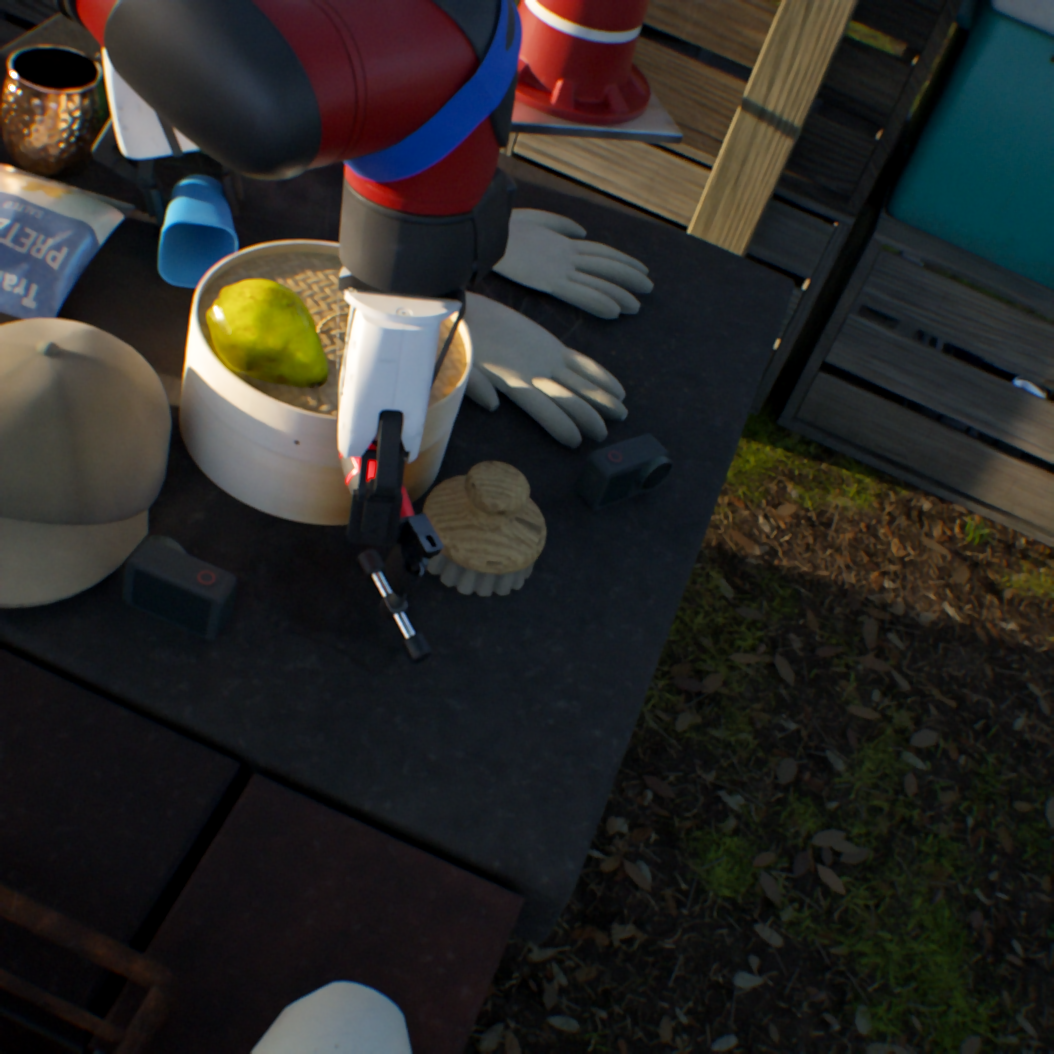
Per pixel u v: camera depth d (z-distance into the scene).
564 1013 1.390
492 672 1.002
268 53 0.642
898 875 1.623
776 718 1.743
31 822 0.829
